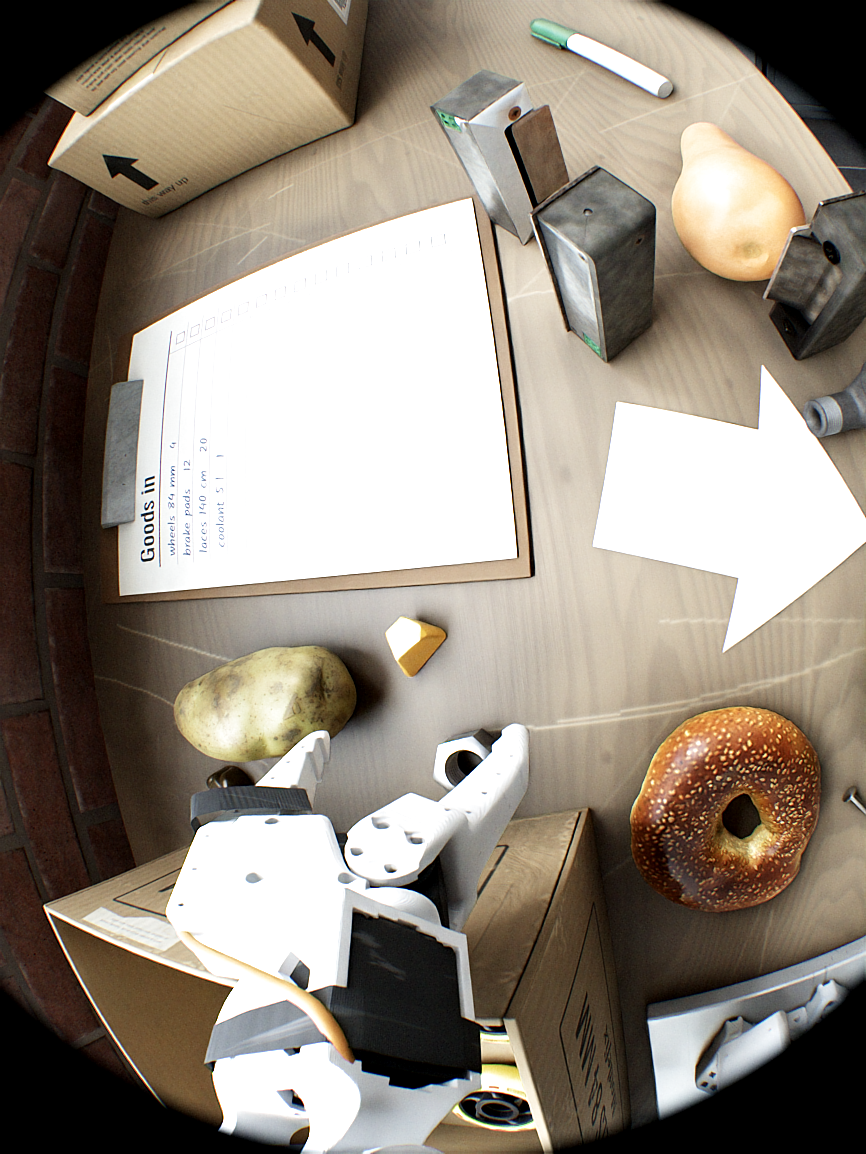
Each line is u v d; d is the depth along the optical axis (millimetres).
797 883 185
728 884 181
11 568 362
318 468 289
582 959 157
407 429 270
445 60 281
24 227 358
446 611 263
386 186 290
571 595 241
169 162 304
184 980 225
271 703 240
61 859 334
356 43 299
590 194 143
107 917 170
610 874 224
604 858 226
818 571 196
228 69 221
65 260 420
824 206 111
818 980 156
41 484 404
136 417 352
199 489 323
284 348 304
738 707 199
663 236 227
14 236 348
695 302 221
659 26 217
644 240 150
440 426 264
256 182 336
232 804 135
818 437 188
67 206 408
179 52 198
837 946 167
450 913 126
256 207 332
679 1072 175
